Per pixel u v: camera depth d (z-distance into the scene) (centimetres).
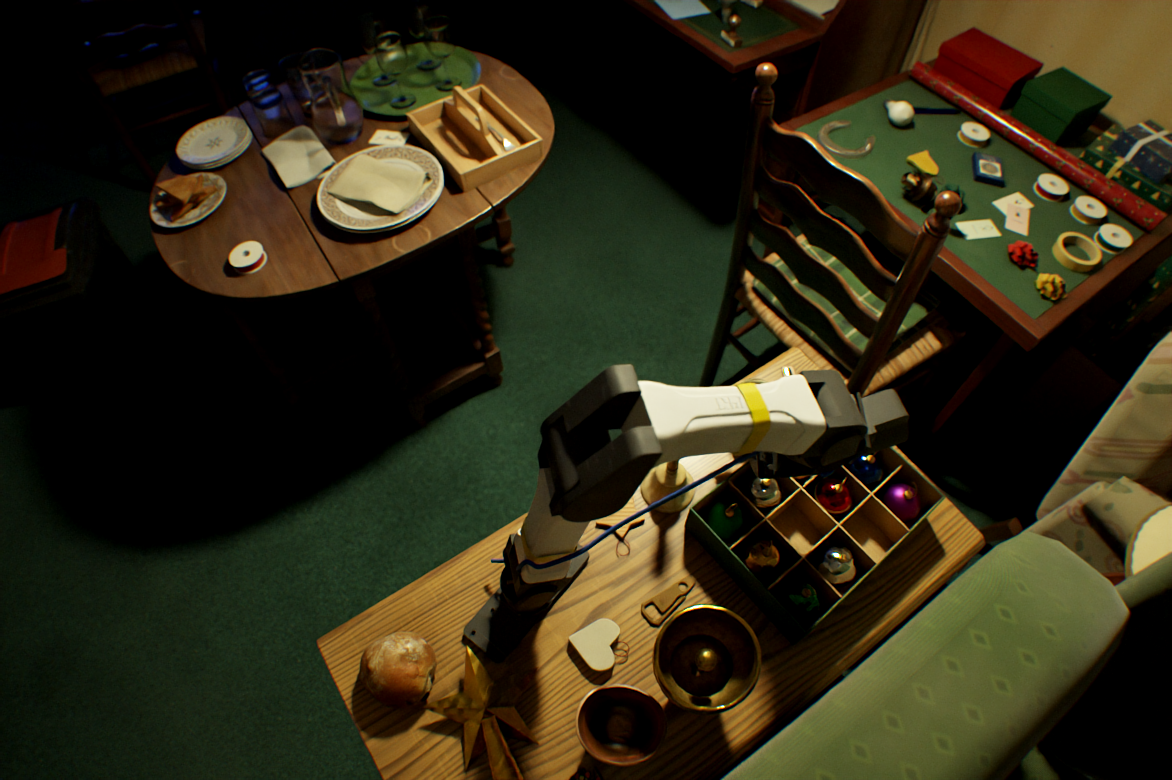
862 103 156.3
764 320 150.7
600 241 226.2
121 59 211.1
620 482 55.7
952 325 146.3
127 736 145.1
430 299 214.1
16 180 256.7
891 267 150.7
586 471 56.2
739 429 58.0
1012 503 173.2
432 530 173.0
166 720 147.2
